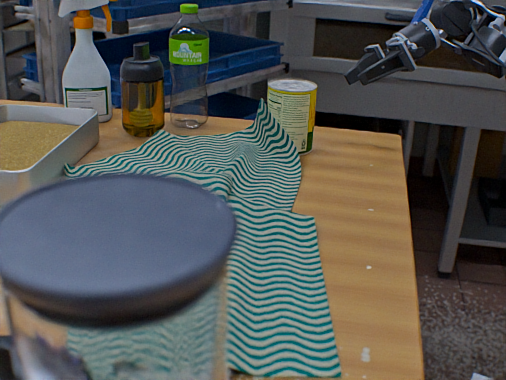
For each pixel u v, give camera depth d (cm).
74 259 23.1
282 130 89.7
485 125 198.5
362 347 51.5
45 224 25.6
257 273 60.7
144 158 88.8
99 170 84.2
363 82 90.7
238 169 81.8
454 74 190.7
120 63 167.4
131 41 173.6
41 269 22.4
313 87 90.8
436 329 199.1
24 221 25.8
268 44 170.5
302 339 52.0
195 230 25.6
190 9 94.0
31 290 21.3
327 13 190.9
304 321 54.4
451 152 278.0
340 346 51.6
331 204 77.1
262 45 171.9
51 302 21.4
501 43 88.5
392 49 89.9
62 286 21.1
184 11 94.3
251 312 54.6
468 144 204.9
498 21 87.8
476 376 109.5
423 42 91.9
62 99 133.7
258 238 66.9
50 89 134.3
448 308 210.3
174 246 24.3
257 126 96.7
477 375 109.8
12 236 24.5
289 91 87.8
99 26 123.2
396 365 49.4
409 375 48.2
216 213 27.1
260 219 70.1
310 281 60.4
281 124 90.3
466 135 203.8
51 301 21.4
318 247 67.1
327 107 207.2
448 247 222.4
